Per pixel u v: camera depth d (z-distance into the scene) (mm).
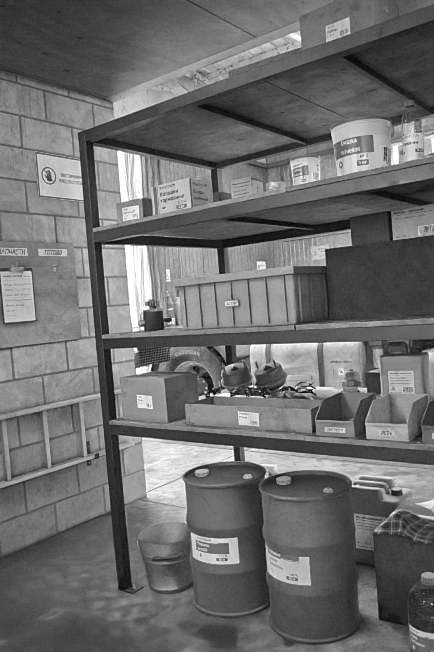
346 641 2323
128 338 2749
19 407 3565
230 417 2478
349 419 2301
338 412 2379
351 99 2641
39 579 3105
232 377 3424
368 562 2968
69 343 3880
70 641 2482
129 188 9939
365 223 2490
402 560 2384
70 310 3880
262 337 2306
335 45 2038
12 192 3594
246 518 2584
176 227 2543
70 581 3055
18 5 2838
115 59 3555
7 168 3574
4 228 3541
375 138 2056
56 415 3775
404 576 2383
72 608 2767
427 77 2432
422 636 2045
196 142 3142
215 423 2529
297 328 2209
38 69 3601
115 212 4254
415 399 2224
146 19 3092
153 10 3003
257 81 2247
